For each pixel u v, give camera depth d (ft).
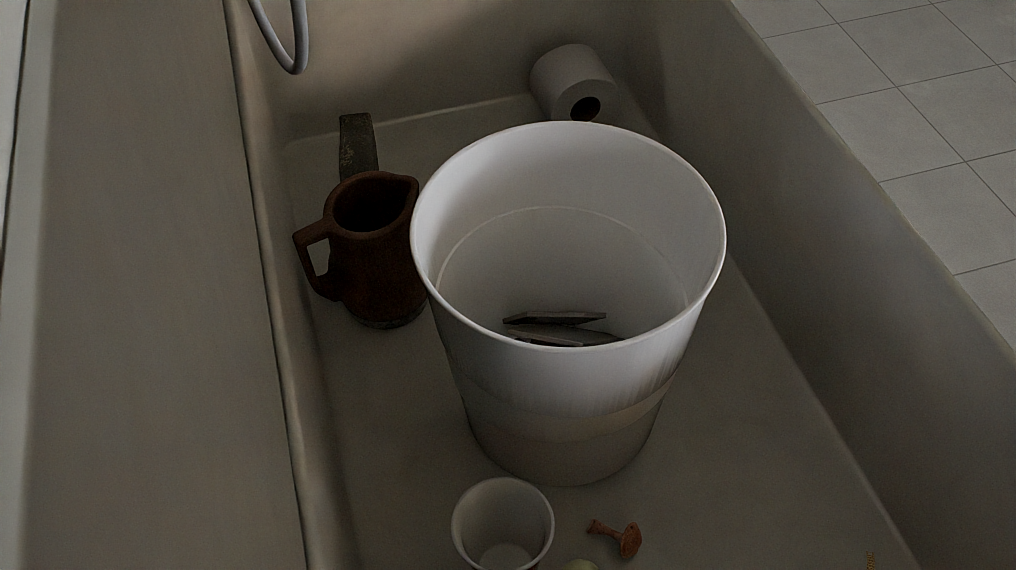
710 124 3.804
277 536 1.729
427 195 2.805
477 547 2.998
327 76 4.261
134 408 0.972
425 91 4.489
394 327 3.708
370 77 4.334
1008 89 7.525
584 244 3.341
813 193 3.111
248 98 3.150
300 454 2.221
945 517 2.793
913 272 2.658
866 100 7.484
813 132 3.018
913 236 2.633
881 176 6.898
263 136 3.438
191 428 1.220
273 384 2.233
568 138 3.021
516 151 3.030
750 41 3.295
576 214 3.246
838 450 3.301
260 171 2.906
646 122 4.513
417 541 3.120
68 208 0.909
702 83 3.786
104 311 0.947
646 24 4.241
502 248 3.294
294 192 4.260
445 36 4.280
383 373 3.578
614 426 2.856
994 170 6.906
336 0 3.979
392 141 4.476
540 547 2.884
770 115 3.279
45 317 0.770
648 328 3.385
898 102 7.456
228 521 1.315
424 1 4.108
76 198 0.944
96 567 0.749
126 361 0.985
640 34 4.345
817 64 7.815
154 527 0.940
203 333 1.472
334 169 4.356
